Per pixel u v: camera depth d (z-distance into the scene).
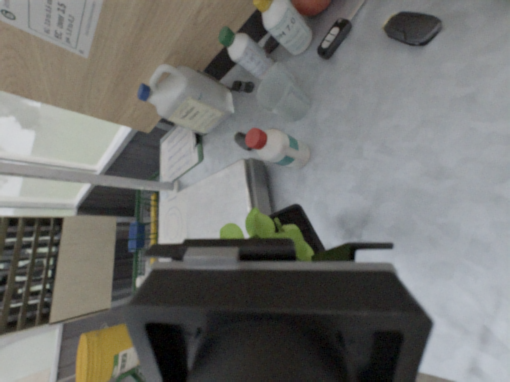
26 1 0.413
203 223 0.499
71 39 0.492
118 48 0.527
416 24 0.287
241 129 0.552
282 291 0.070
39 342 1.862
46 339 1.896
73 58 0.539
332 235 0.348
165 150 0.892
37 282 1.354
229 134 0.587
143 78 0.625
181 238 0.684
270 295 0.069
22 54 0.514
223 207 0.452
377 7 0.342
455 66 0.265
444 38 0.276
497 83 0.237
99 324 2.158
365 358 0.087
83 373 0.946
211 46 0.550
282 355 0.056
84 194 1.835
